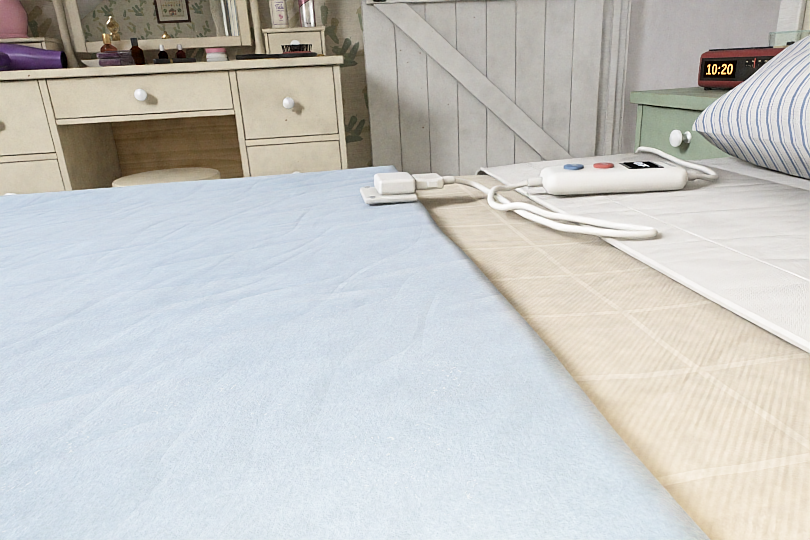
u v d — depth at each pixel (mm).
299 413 240
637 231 441
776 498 193
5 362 297
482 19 2013
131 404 253
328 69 1628
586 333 317
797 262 377
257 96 1620
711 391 259
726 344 302
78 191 696
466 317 319
